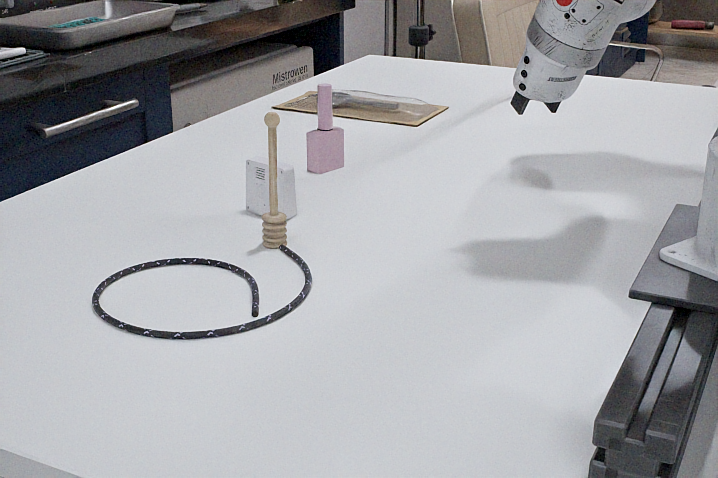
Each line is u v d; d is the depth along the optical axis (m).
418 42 2.537
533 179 0.943
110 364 0.600
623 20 0.907
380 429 0.531
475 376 0.586
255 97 1.630
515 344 0.624
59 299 0.689
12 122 1.113
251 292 0.700
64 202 0.884
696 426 0.532
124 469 0.496
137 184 0.932
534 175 0.955
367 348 0.619
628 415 0.469
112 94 1.262
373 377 0.585
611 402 0.480
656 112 1.193
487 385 0.575
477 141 1.069
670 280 0.604
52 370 0.593
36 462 0.505
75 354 0.612
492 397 0.563
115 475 0.491
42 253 0.769
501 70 1.427
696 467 0.496
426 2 3.099
